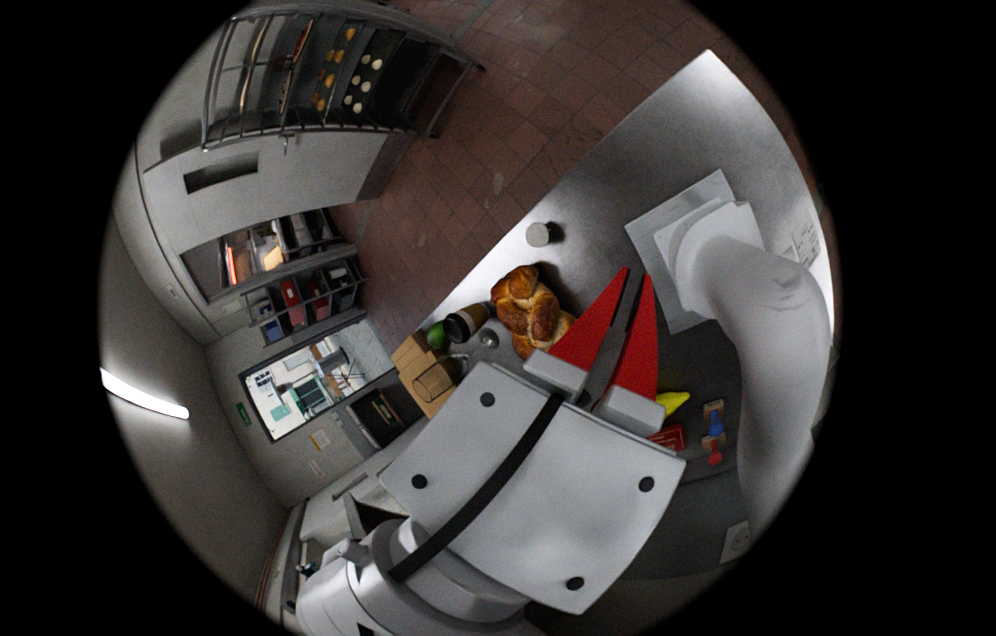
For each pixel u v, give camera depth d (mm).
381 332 3136
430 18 865
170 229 490
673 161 192
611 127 766
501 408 83
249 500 802
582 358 91
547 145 1014
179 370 778
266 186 1029
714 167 149
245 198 956
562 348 97
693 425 267
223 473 714
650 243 256
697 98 110
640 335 89
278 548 527
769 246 115
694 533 108
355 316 3119
